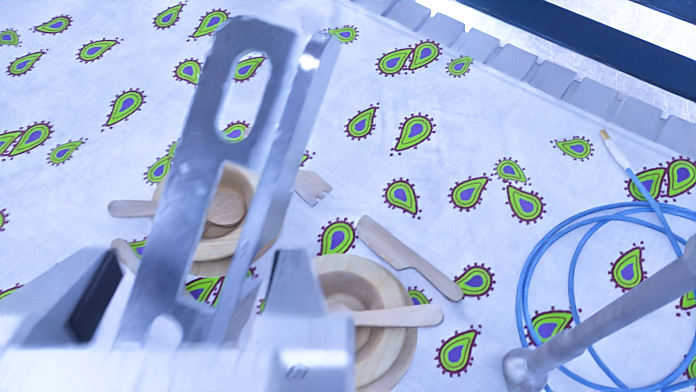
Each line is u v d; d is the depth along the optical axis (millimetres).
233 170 491
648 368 423
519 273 465
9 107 581
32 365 80
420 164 523
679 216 484
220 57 136
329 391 101
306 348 97
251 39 135
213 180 140
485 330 443
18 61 613
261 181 113
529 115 545
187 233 142
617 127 534
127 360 81
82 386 77
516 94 559
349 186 515
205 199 140
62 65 607
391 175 519
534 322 444
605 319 245
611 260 467
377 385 413
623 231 480
